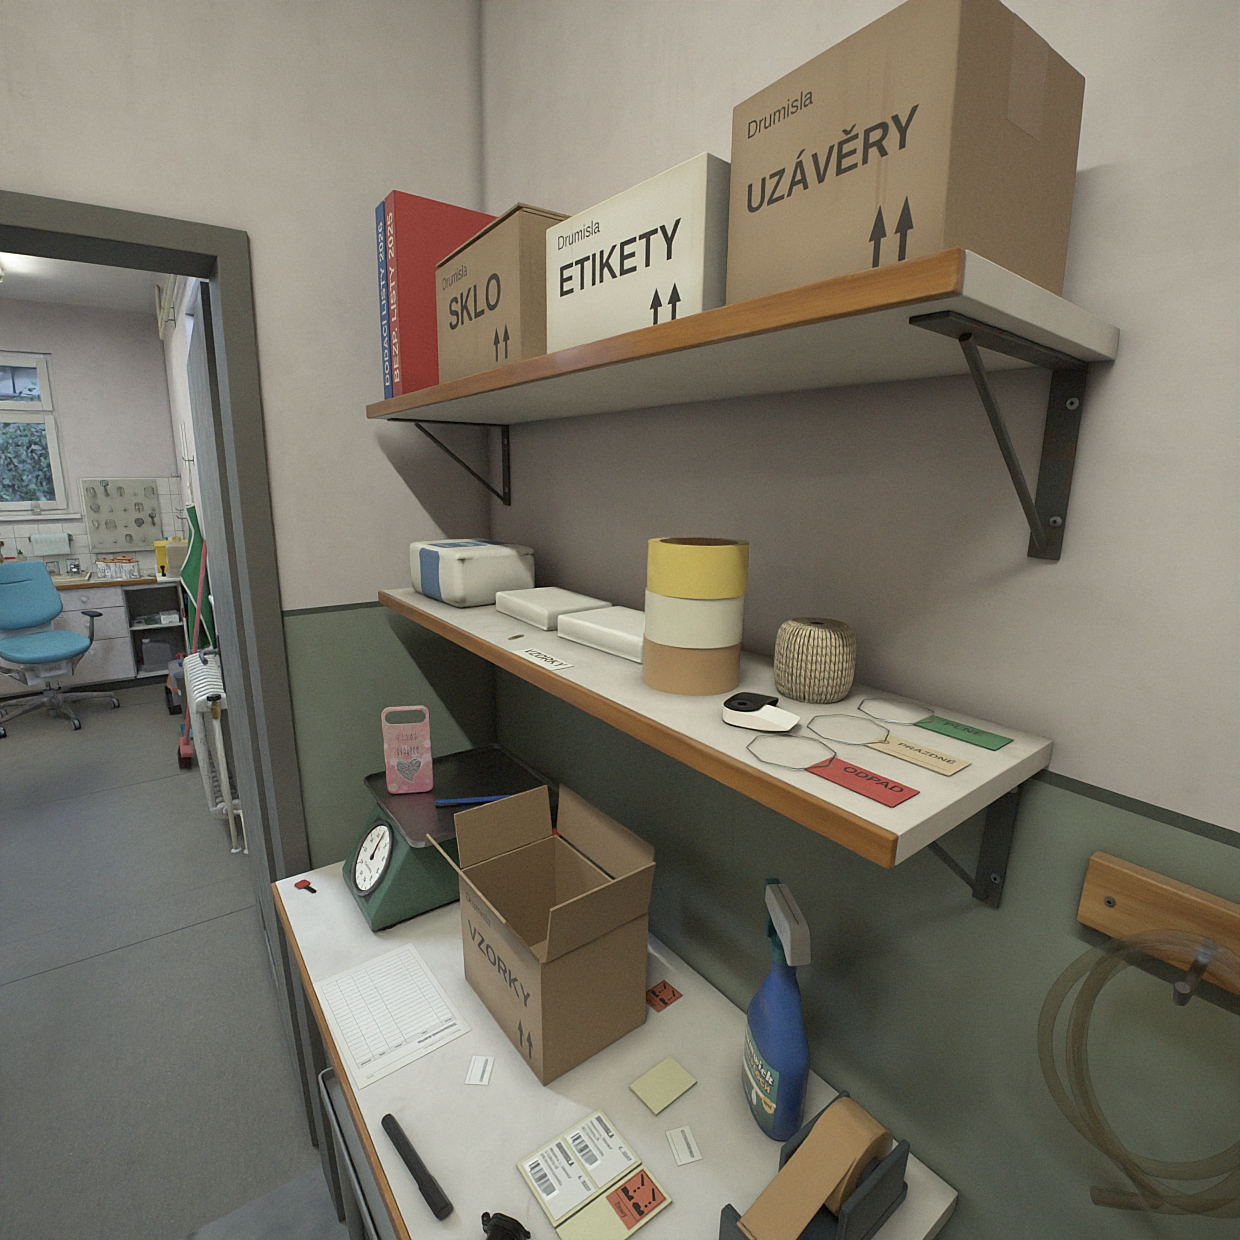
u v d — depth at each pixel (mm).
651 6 777
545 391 718
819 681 593
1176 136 410
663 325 478
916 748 501
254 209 970
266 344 1017
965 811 436
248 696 1284
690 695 622
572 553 1080
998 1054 591
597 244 582
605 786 1088
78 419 4837
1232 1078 446
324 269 1046
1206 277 409
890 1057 690
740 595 614
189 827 2993
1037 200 401
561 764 1201
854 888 704
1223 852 440
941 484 574
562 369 592
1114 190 442
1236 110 383
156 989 2028
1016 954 568
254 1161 1511
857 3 571
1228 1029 446
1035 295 361
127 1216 1368
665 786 955
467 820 893
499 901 934
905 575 613
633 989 825
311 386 1069
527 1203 628
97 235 856
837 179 403
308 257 1028
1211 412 418
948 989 626
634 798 1024
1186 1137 473
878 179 380
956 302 326
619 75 840
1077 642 502
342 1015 853
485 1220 588
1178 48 400
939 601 589
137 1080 1706
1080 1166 539
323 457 1102
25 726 4117
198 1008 1962
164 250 913
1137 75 420
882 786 438
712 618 604
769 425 720
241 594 1168
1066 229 428
